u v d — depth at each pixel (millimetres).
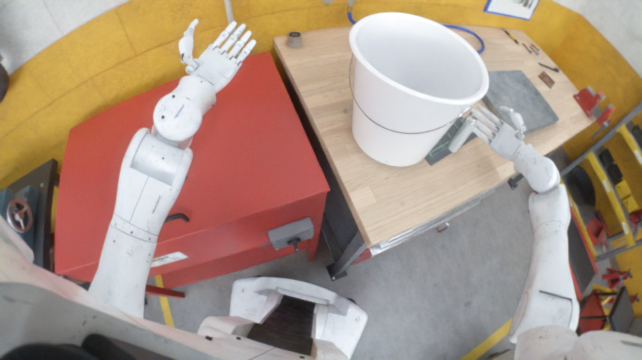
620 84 979
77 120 696
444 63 525
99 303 87
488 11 951
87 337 64
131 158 289
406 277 1344
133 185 290
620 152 1135
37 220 561
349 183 585
